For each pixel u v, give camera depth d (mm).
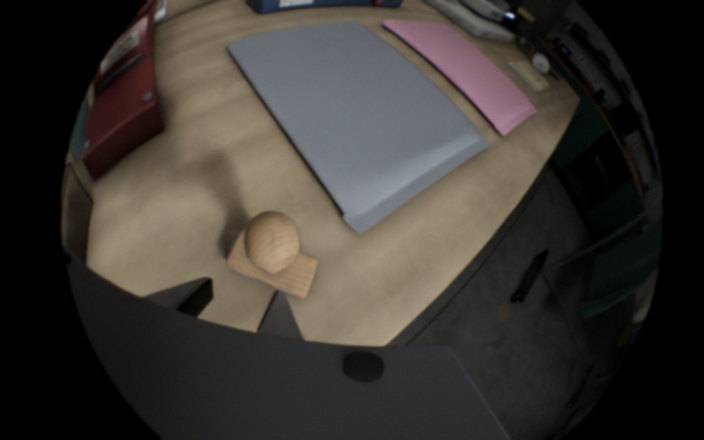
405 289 219
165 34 264
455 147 297
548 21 1429
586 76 1653
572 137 1774
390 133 267
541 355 1256
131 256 153
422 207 260
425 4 601
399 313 209
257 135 237
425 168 269
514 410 1044
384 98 289
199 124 222
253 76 253
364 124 261
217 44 278
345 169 233
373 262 221
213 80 249
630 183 1339
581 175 2241
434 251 243
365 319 199
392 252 230
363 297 206
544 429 990
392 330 201
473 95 372
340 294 202
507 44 713
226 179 210
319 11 386
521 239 1574
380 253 226
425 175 267
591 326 1535
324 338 184
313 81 268
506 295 1352
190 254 175
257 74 254
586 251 1007
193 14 304
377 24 416
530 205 1758
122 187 169
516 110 410
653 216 1334
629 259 771
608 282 845
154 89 172
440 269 237
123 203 165
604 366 1434
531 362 1215
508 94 427
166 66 238
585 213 1954
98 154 138
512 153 360
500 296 1336
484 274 1361
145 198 176
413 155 262
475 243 263
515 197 318
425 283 227
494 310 1286
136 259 154
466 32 578
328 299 197
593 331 1525
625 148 1383
